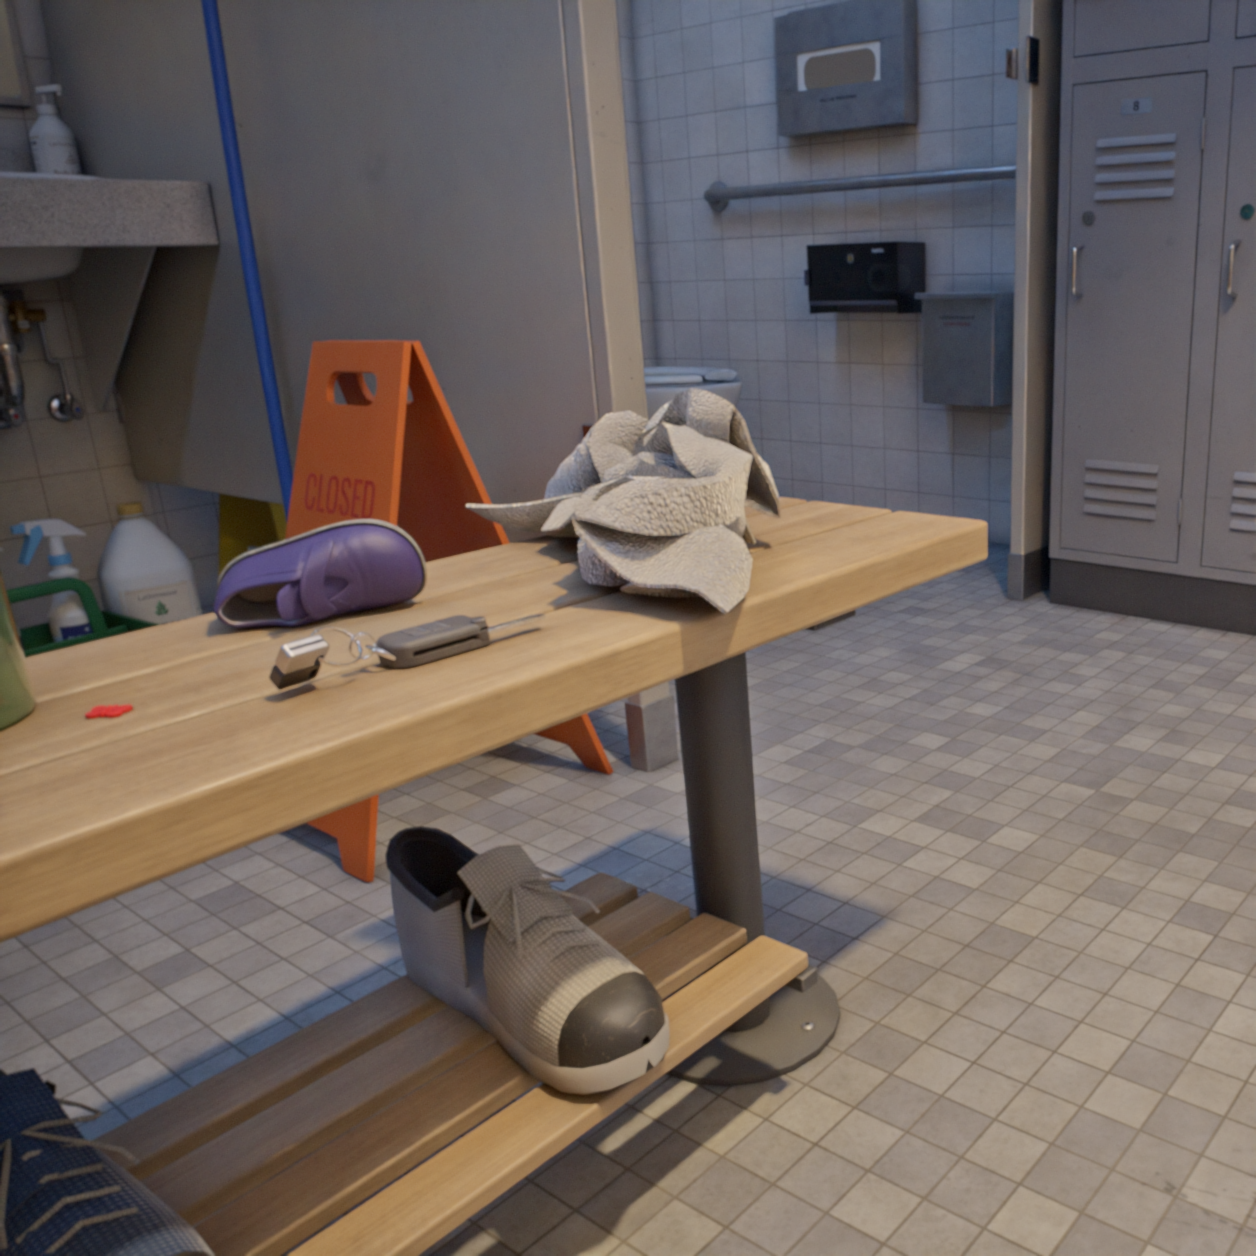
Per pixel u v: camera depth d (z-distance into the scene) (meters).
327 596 0.696
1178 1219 0.820
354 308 1.688
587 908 0.976
